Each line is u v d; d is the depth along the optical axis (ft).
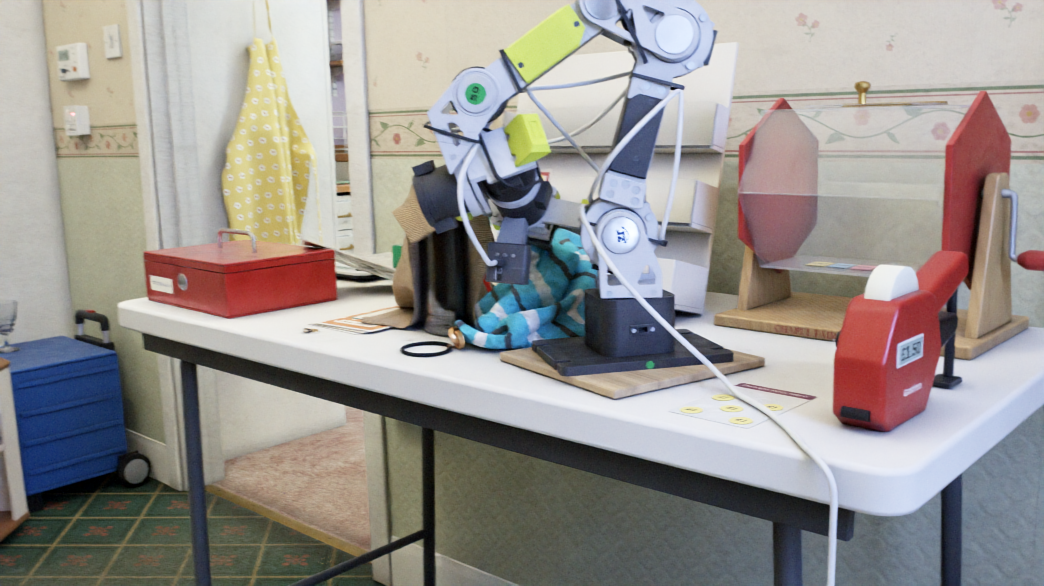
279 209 9.704
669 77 3.101
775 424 2.651
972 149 3.358
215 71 9.341
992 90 3.874
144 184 8.586
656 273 3.174
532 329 3.539
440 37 5.917
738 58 4.609
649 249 3.161
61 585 7.137
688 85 4.301
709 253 4.150
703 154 4.215
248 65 9.600
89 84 9.135
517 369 3.328
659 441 2.705
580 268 3.760
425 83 6.063
